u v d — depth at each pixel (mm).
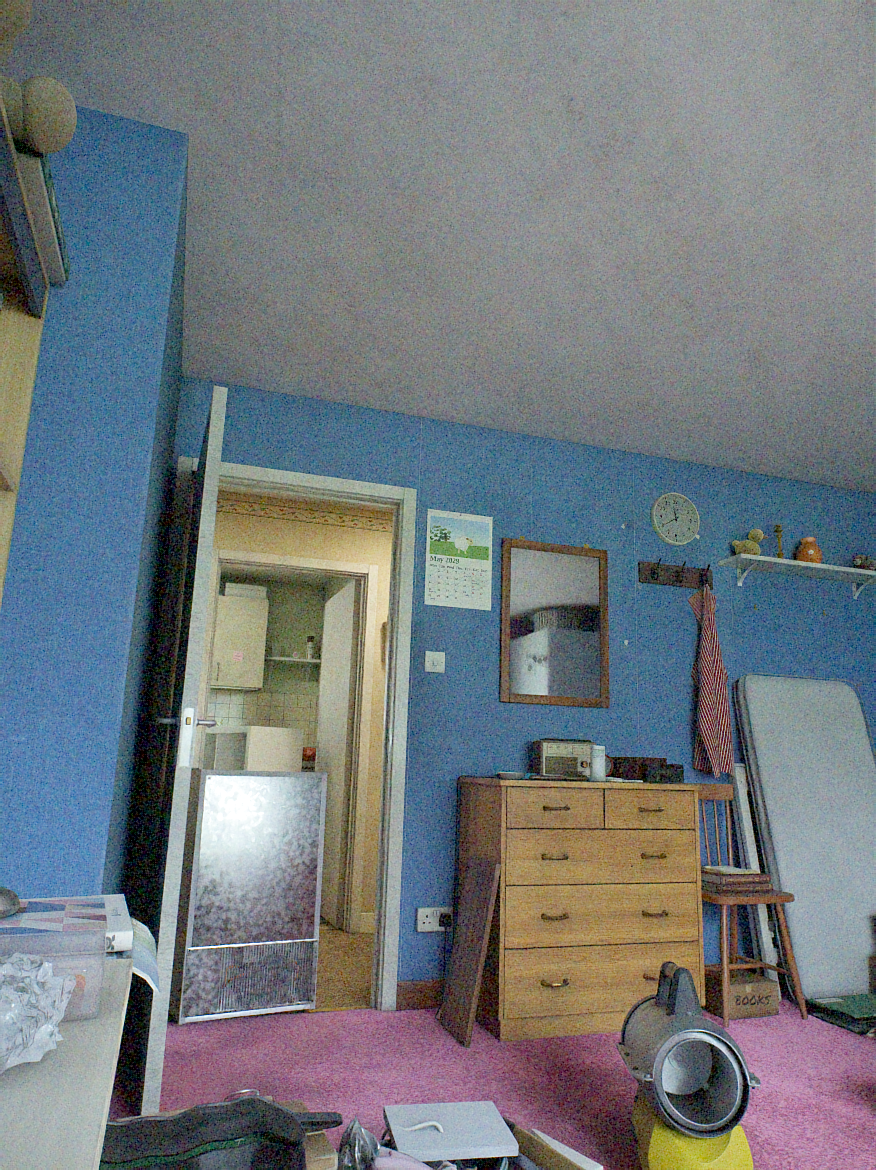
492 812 2906
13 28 1173
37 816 1588
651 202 2162
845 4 1592
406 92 1832
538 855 2840
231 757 5117
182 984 2736
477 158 2024
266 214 2256
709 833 3594
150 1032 2019
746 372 3060
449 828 3220
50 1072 432
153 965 767
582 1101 2241
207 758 5370
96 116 1907
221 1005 2873
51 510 1706
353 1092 2254
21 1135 360
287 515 4694
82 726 1645
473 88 1816
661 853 2995
